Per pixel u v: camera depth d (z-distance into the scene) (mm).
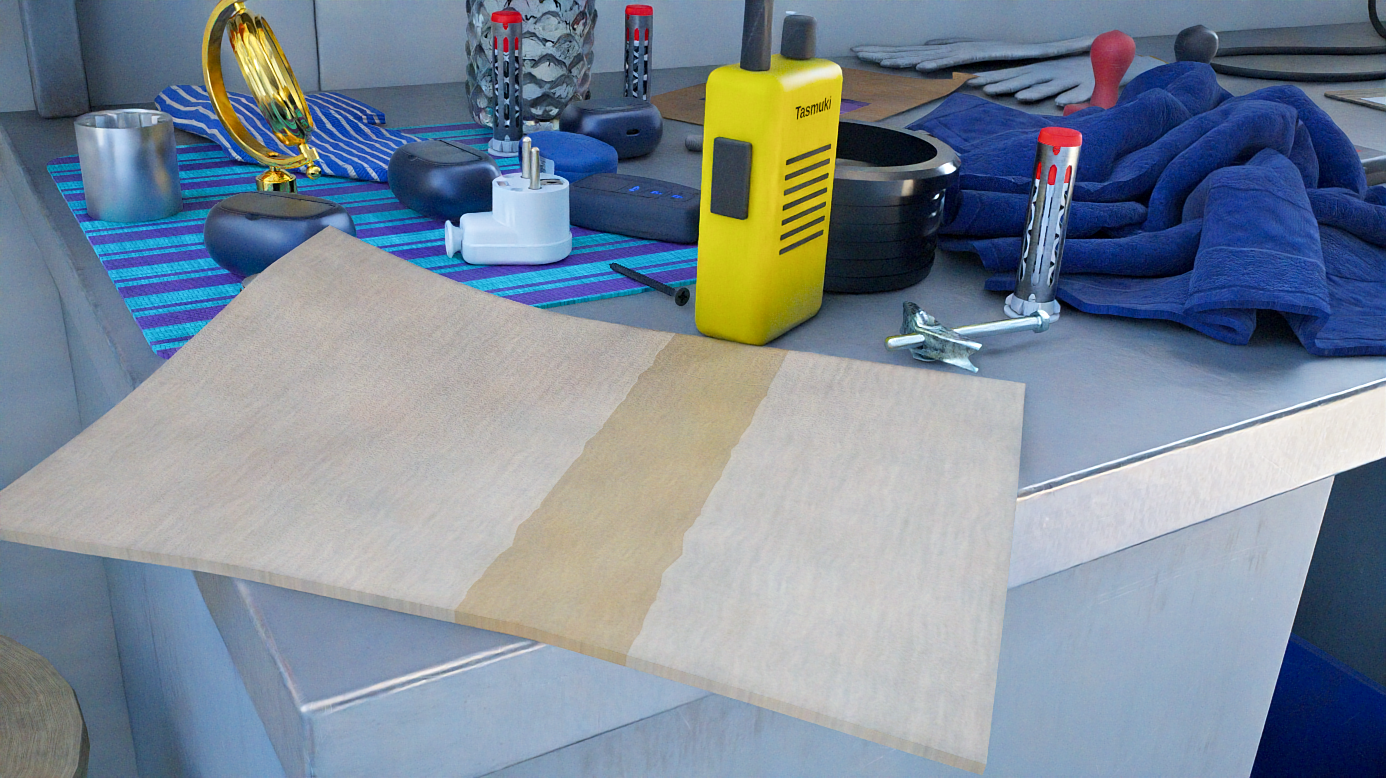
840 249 577
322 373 465
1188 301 553
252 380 455
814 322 554
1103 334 557
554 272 591
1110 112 660
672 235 633
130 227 621
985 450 440
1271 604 628
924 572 373
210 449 414
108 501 385
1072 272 610
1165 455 459
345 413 442
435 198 635
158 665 753
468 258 591
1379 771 1124
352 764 319
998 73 1068
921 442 443
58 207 651
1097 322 571
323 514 380
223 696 550
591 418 448
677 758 442
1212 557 581
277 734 339
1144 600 564
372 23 947
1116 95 923
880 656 341
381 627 338
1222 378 519
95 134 608
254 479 398
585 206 645
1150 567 557
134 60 872
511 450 423
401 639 333
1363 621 1284
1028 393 496
